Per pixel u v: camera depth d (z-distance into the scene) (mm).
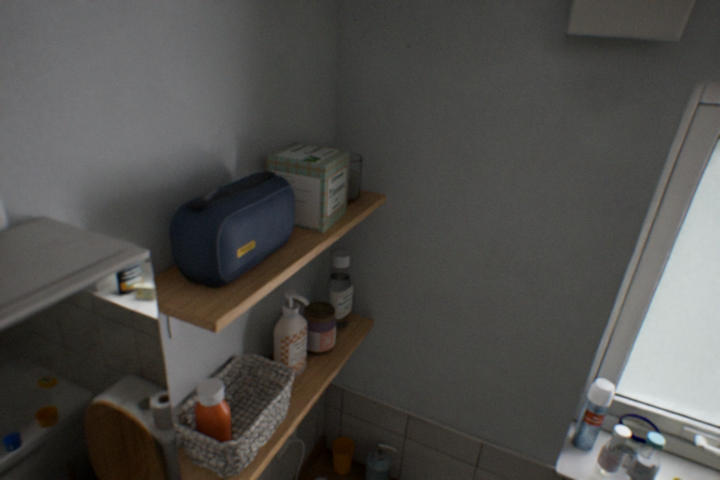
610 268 942
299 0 842
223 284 651
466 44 899
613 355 1209
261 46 777
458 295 1111
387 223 1119
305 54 900
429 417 1295
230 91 735
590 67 828
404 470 1403
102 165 565
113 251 454
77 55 506
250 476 791
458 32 897
